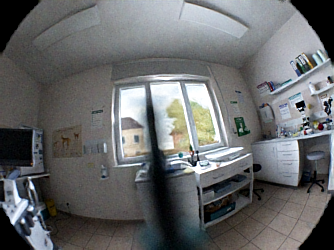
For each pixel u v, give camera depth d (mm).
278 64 876
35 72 723
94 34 812
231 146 1465
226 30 917
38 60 586
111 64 1495
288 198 487
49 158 1000
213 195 876
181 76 1604
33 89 857
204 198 870
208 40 1234
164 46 1376
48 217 519
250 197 875
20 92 531
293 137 673
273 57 913
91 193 1043
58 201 843
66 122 1184
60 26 379
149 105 74
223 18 712
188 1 563
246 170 1140
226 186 944
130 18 757
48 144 1043
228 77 1804
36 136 817
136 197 1138
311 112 469
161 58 1648
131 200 1118
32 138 394
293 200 390
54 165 1001
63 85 1287
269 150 1115
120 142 1332
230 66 1906
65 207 866
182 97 1637
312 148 460
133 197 1132
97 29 754
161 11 722
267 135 1506
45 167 941
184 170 866
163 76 1555
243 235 449
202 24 923
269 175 1053
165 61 1576
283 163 814
